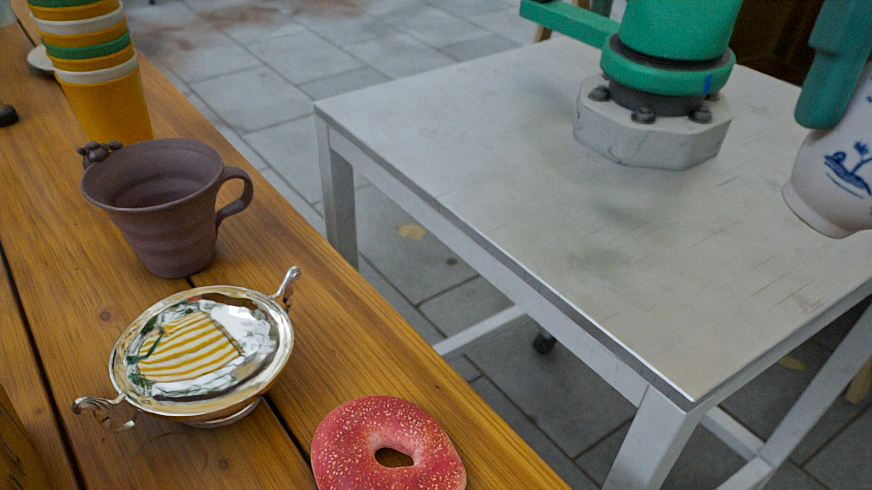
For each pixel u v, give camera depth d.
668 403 0.448
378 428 0.370
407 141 0.695
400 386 0.422
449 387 0.421
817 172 0.249
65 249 0.530
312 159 2.223
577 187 0.627
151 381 0.392
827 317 0.532
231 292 0.428
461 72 0.840
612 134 0.651
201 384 0.400
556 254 0.546
